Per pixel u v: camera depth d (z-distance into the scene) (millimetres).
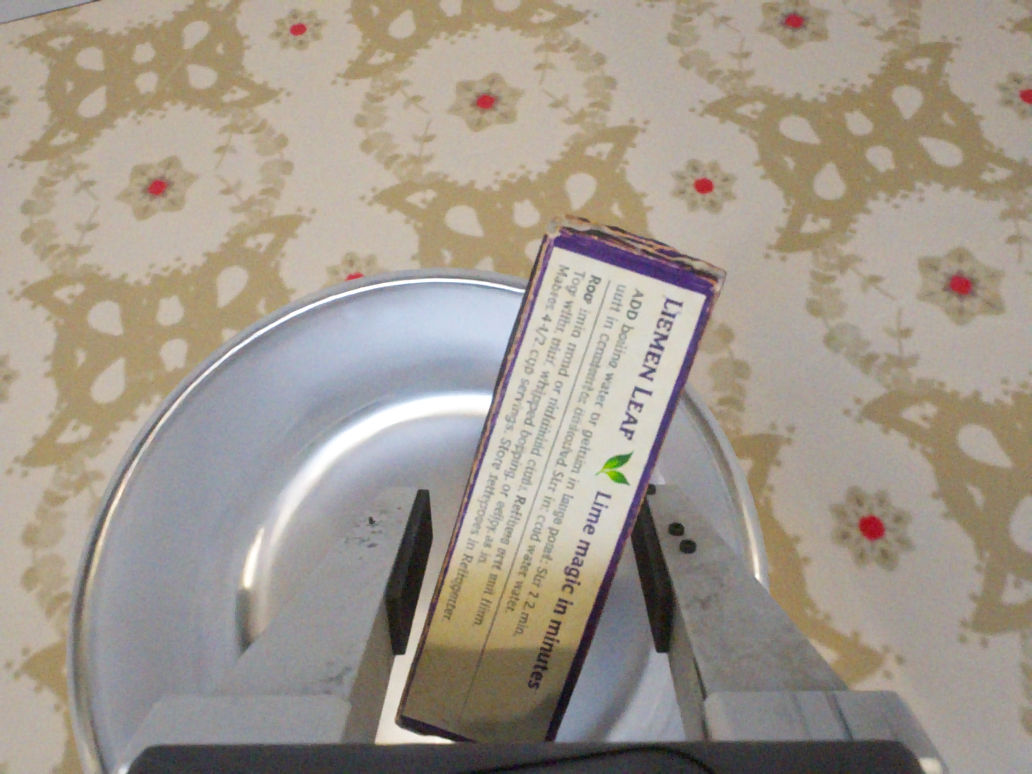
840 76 377
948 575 276
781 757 57
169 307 341
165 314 340
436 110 382
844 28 390
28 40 419
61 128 390
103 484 308
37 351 335
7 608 289
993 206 340
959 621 269
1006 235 334
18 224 366
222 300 341
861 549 281
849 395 307
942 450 295
